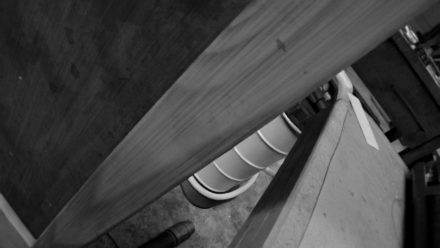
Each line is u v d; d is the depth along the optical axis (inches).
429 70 78.34
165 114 5.58
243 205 56.61
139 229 41.48
